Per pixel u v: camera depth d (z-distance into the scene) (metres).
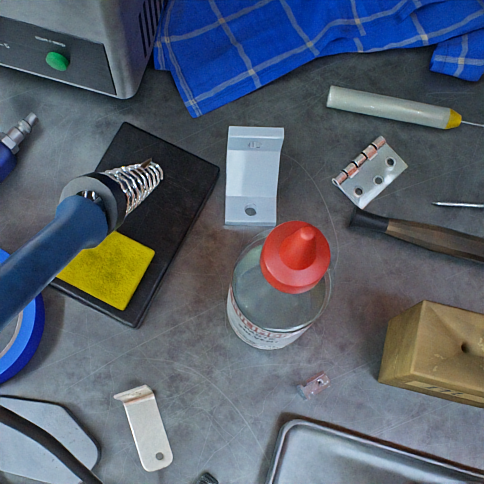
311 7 0.459
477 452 0.403
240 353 0.413
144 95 0.450
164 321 0.417
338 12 0.447
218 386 0.409
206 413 0.405
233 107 0.449
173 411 0.405
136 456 0.399
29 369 0.409
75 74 0.417
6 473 0.395
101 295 0.399
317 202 0.436
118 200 0.327
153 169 0.402
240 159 0.412
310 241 0.252
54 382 0.407
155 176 0.422
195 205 0.419
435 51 0.456
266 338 0.357
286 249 0.270
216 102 0.448
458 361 0.344
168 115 0.447
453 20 0.451
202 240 0.429
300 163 0.441
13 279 0.270
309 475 0.396
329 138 0.446
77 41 0.376
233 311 0.361
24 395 0.405
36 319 0.395
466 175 0.442
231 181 0.421
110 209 0.327
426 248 0.423
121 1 0.344
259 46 0.451
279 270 0.278
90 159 0.439
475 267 0.428
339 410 0.407
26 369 0.409
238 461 0.400
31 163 0.438
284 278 0.278
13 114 0.445
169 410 0.405
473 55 0.438
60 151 0.440
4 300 0.262
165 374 0.410
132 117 0.446
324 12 0.452
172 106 0.448
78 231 0.311
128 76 0.409
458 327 0.348
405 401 0.409
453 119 0.436
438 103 0.453
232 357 0.413
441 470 0.395
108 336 0.414
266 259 0.280
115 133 0.443
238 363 0.412
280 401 0.408
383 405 0.408
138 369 0.410
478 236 0.420
